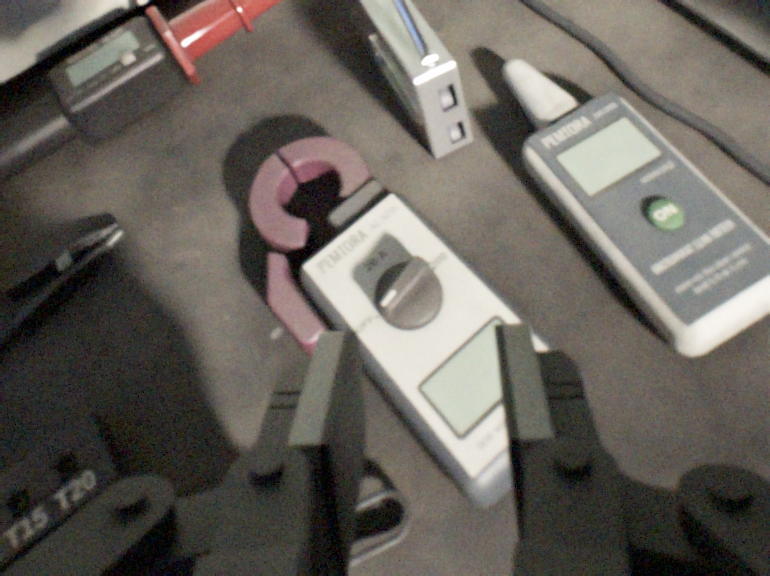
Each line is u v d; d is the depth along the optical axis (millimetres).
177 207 475
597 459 110
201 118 519
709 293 340
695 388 342
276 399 142
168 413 392
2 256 483
